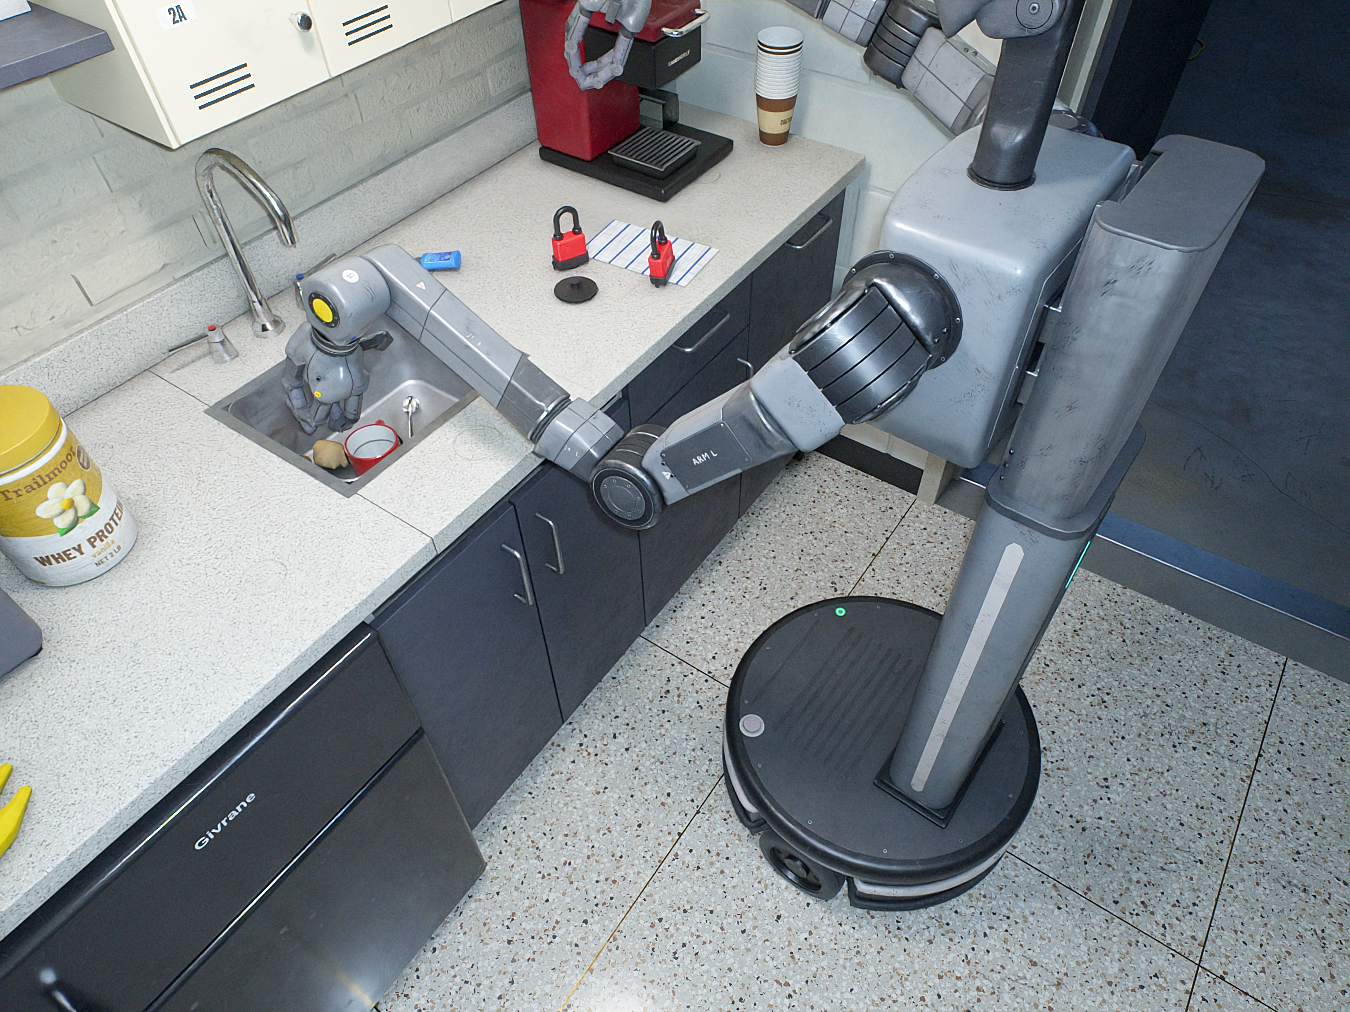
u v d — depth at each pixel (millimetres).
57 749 986
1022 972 1659
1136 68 2009
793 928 1713
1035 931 1706
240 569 1149
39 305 1275
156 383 1397
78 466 1072
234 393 1377
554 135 1788
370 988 1553
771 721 1712
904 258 888
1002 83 858
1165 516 2392
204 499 1232
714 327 1608
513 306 1522
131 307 1360
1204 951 1682
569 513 1527
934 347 885
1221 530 2357
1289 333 2899
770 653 1814
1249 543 2326
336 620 1094
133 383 1398
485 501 1245
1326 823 1840
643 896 1755
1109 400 898
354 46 1224
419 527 1192
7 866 903
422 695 1387
